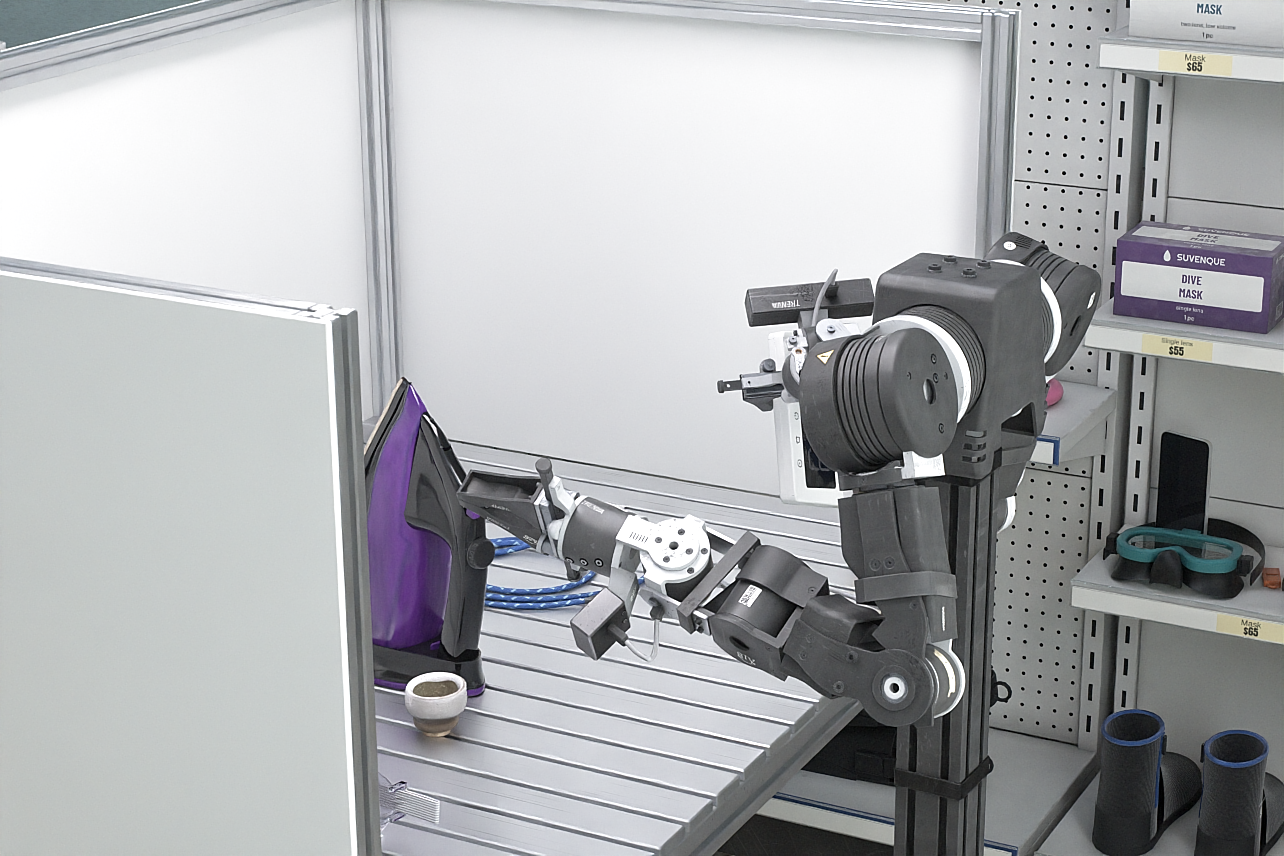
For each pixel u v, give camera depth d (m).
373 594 2.468
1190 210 3.426
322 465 1.637
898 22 2.702
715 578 2.022
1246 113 3.352
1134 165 3.454
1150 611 3.345
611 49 2.900
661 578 2.020
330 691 1.690
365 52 3.023
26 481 1.764
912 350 1.945
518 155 2.999
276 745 1.727
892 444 1.942
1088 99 3.447
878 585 1.945
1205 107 3.375
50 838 1.858
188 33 2.690
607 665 2.523
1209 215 3.415
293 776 1.728
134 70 2.667
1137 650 3.644
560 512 2.077
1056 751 3.725
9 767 1.856
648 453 3.036
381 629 2.477
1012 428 2.174
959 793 2.196
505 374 3.099
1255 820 3.354
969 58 2.702
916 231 2.789
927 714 1.931
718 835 2.302
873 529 1.949
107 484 1.729
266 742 1.730
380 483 2.433
